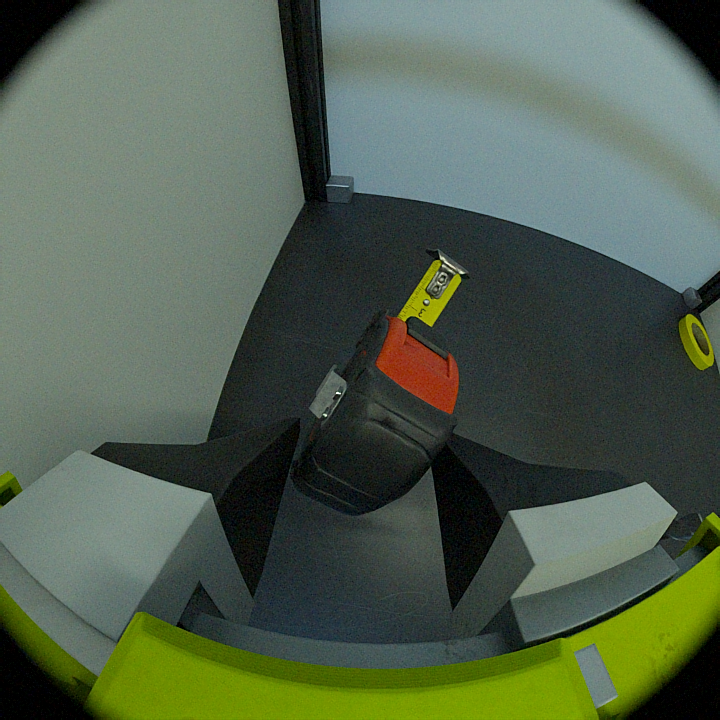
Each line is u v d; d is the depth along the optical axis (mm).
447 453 73
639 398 285
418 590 208
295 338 322
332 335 324
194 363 236
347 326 329
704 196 192
